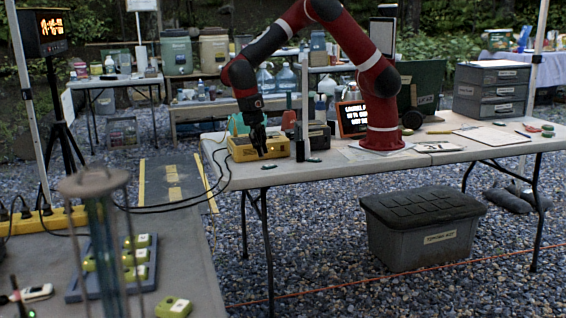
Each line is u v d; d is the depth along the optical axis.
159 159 4.448
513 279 2.365
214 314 0.975
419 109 2.387
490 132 2.258
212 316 0.968
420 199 2.589
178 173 4.042
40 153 2.306
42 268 1.174
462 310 2.145
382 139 2.024
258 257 2.643
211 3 18.668
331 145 2.149
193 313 0.980
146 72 4.609
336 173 1.857
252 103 1.577
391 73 1.755
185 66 4.858
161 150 4.777
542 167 3.935
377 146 2.019
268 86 5.140
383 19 1.905
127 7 4.830
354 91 2.389
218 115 4.825
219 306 1.000
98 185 0.539
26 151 4.536
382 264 2.531
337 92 5.918
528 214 3.074
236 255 2.679
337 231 2.934
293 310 2.175
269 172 1.817
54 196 3.636
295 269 2.523
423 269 2.450
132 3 4.831
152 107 4.746
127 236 1.257
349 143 2.172
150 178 3.941
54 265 1.186
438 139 2.191
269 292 2.020
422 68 2.444
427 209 2.460
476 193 3.457
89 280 1.092
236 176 1.784
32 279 1.125
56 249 1.267
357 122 2.256
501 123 2.397
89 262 1.131
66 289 1.080
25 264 1.195
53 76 2.574
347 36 1.678
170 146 4.900
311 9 1.667
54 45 2.530
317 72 5.037
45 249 1.269
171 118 4.704
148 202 3.440
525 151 2.079
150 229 1.368
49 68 2.561
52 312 0.997
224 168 1.880
